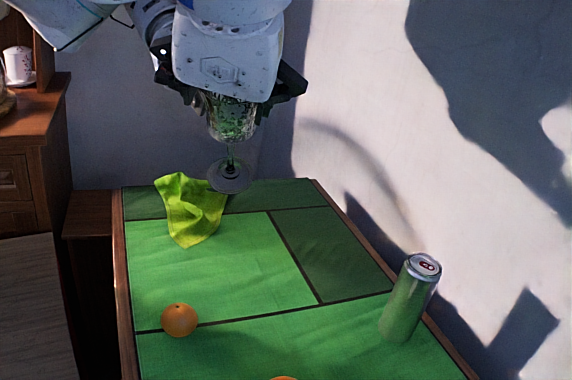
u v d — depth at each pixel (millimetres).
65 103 1294
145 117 1438
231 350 546
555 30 488
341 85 1059
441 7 697
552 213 519
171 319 524
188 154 1577
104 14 622
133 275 641
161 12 607
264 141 1634
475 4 620
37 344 653
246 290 657
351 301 669
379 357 569
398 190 864
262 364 533
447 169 723
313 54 1196
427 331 626
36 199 911
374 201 950
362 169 991
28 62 1062
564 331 494
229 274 684
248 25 311
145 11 602
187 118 1500
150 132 1474
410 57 796
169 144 1527
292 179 1018
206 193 896
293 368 534
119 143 1450
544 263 532
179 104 1461
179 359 516
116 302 585
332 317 631
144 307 586
